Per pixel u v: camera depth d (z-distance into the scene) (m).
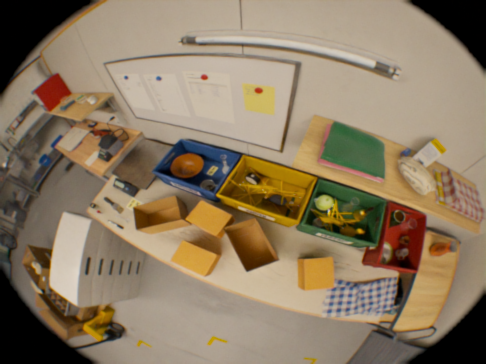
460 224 0.384
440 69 0.240
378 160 0.492
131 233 0.953
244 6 0.304
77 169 2.280
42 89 0.730
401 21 0.180
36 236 1.638
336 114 0.586
